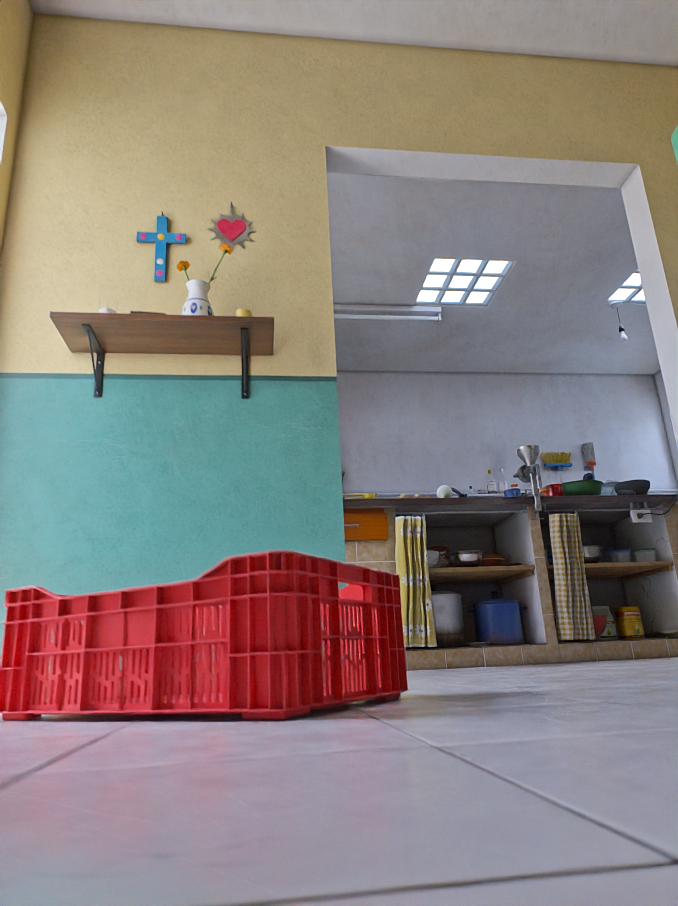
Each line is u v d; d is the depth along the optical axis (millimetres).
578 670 2029
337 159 2669
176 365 2212
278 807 319
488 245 4251
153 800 351
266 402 2210
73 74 2548
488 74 2836
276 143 2568
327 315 2349
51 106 2486
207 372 2218
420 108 2723
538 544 3367
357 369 5978
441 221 3993
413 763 429
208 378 2211
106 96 2535
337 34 2769
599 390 6284
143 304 2269
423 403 5997
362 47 2791
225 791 366
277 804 326
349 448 5761
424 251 4280
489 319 5197
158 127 2519
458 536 3878
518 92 2824
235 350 2214
